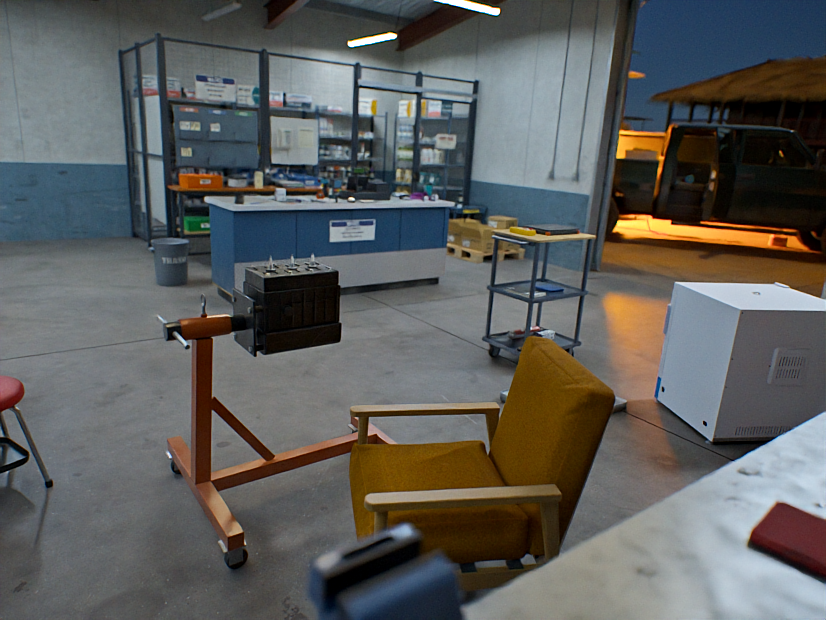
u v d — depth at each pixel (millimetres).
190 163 6620
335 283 2356
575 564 891
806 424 1419
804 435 1360
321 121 9148
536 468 1864
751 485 1137
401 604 575
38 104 7352
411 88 8017
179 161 6569
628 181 9969
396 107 10380
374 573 639
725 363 3092
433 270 6375
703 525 1004
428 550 1757
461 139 9246
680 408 3471
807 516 1019
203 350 2176
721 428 3175
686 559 916
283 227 5229
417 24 9622
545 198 8003
